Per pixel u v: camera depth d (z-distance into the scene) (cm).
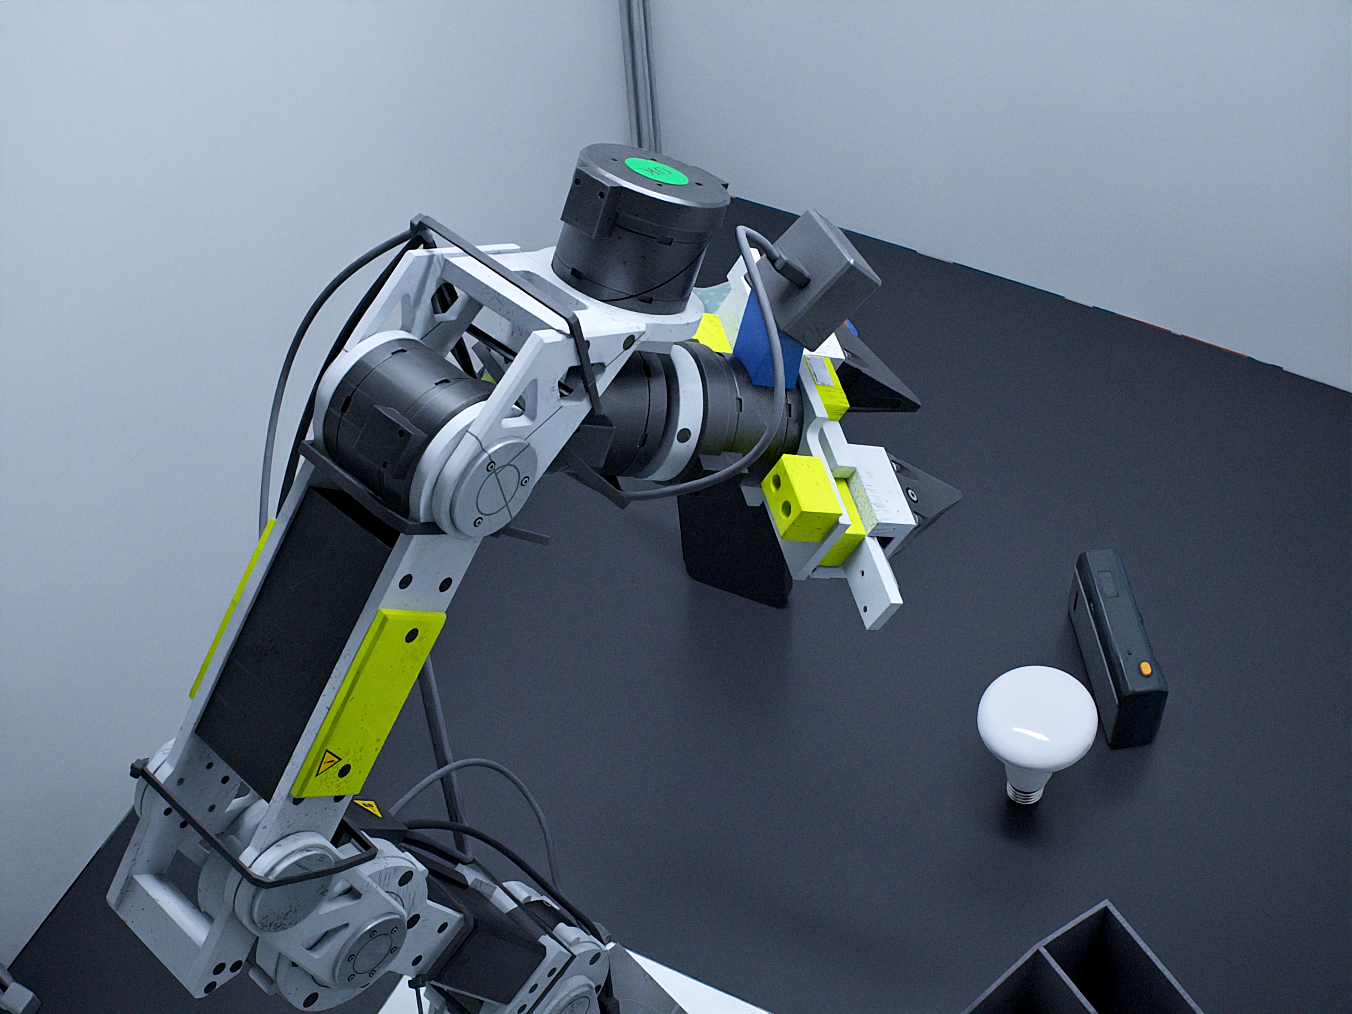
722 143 162.2
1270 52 127.3
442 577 68.7
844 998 113.8
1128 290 150.8
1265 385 146.8
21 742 112.4
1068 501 139.9
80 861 122.4
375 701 68.6
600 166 69.3
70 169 99.7
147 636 121.9
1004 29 138.2
